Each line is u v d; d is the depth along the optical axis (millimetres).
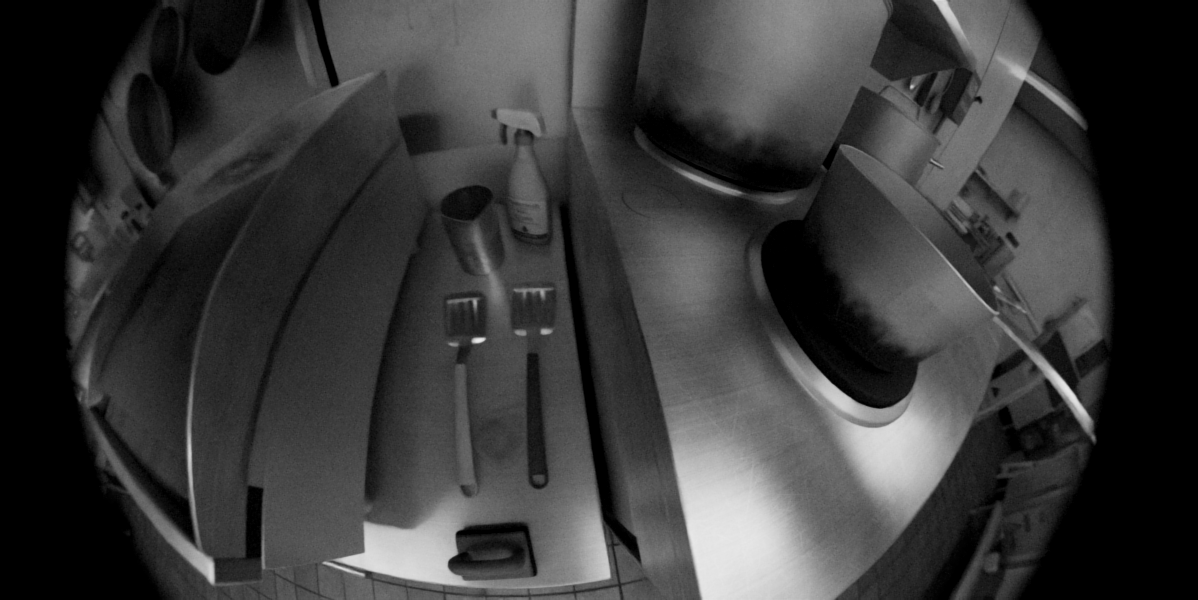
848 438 134
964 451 663
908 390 134
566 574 249
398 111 444
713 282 214
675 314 192
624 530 339
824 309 164
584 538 282
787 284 193
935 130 470
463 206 495
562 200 739
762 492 119
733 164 268
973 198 1255
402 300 482
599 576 249
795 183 272
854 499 106
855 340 144
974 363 166
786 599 75
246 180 304
